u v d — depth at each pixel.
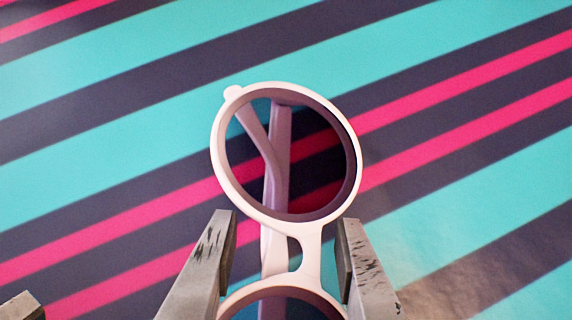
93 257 0.175
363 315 0.117
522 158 0.196
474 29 0.219
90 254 0.175
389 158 0.193
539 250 0.182
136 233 0.179
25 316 0.114
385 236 0.182
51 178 0.185
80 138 0.192
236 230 0.166
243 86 0.203
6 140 0.190
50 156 0.189
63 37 0.209
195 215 0.182
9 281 0.170
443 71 0.210
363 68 0.208
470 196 0.189
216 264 0.134
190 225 0.181
